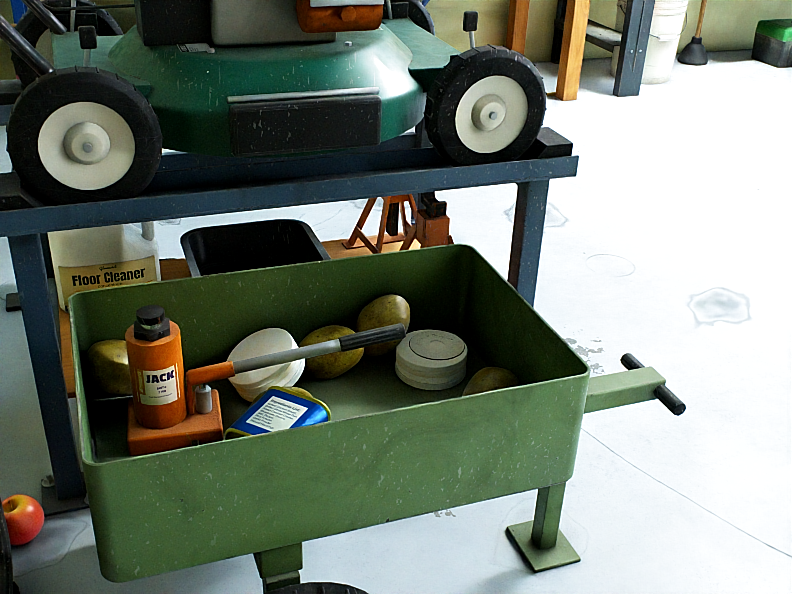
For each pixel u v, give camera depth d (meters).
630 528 1.458
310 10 1.280
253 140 1.248
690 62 4.132
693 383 1.834
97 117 1.200
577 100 3.576
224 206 1.281
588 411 1.279
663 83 3.845
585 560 1.392
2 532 1.288
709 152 3.085
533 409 1.013
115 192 1.246
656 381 1.300
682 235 2.473
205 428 1.111
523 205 1.506
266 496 0.939
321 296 1.267
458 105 1.368
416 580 1.344
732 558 1.407
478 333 1.319
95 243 1.571
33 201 1.204
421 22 1.786
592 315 2.065
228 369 1.114
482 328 1.303
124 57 1.367
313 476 0.948
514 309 1.193
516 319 1.192
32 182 1.201
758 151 3.113
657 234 2.473
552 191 2.721
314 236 1.772
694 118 3.421
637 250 2.378
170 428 1.108
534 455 1.049
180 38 1.336
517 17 3.839
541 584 1.346
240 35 1.334
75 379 0.973
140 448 1.096
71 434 1.407
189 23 1.330
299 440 0.919
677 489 1.546
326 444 0.934
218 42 1.329
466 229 2.457
